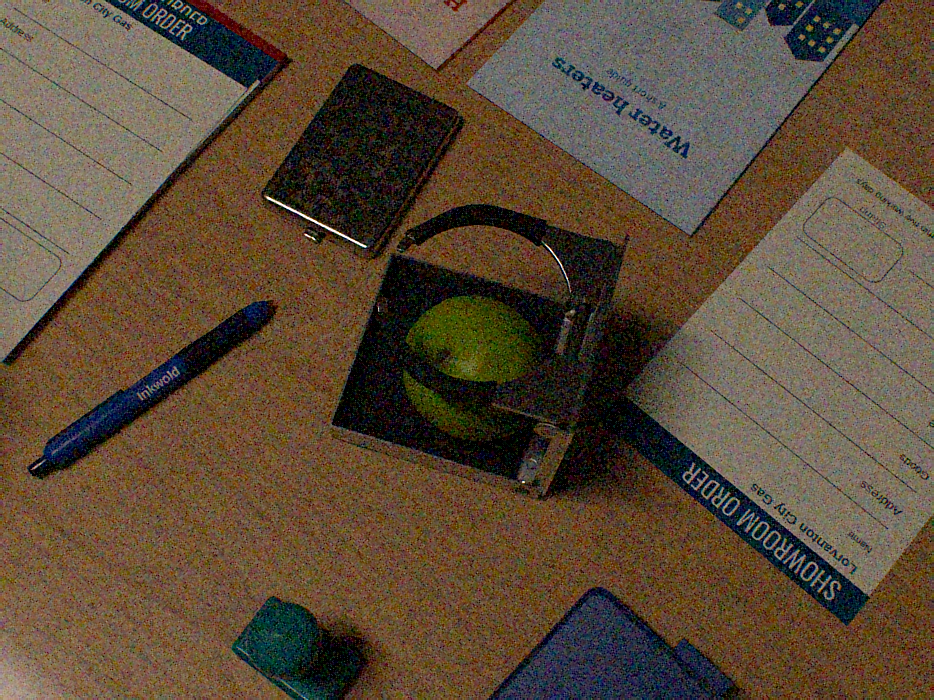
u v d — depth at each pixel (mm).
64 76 646
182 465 574
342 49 667
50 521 562
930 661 548
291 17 674
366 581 555
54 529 561
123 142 631
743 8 681
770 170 644
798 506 573
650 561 562
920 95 665
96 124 635
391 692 537
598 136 647
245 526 564
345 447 580
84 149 629
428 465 573
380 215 616
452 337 525
